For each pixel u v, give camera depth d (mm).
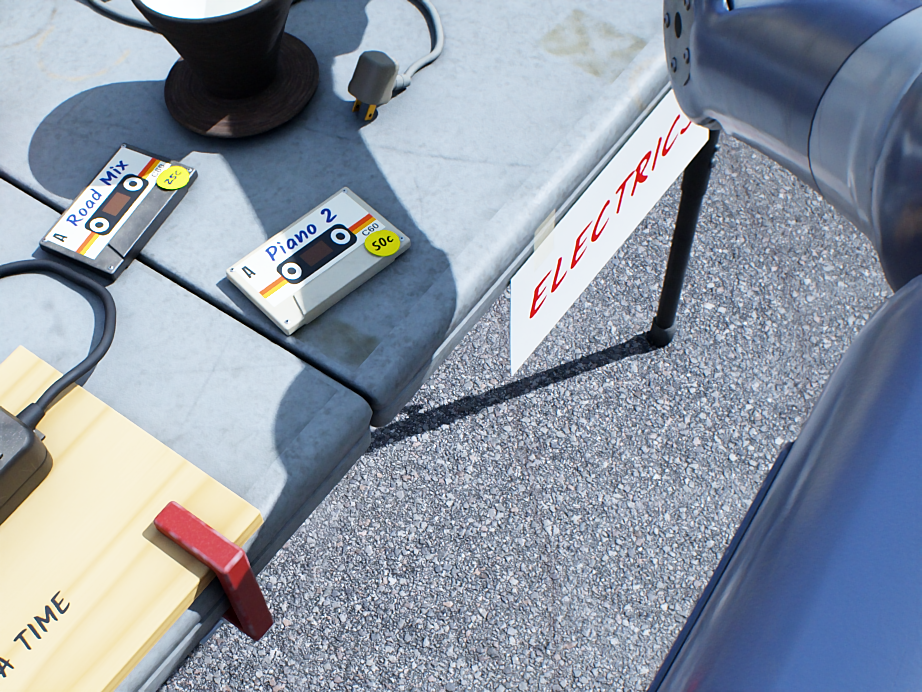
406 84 812
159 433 716
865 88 336
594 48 811
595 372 1530
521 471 1479
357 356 719
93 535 672
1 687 636
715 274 1571
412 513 1477
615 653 1348
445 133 794
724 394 1483
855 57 350
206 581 656
